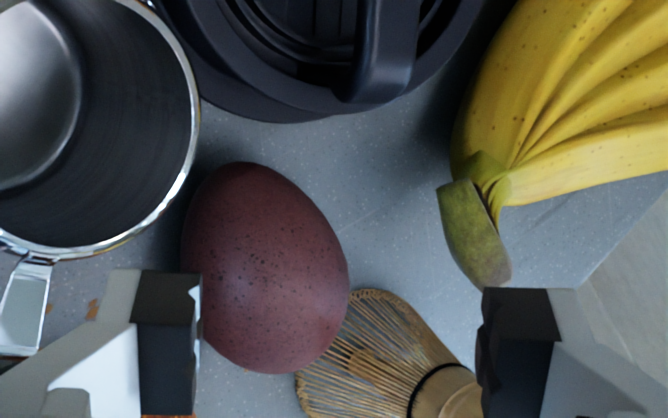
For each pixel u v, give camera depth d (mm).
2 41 359
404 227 462
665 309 920
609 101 454
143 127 333
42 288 287
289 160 426
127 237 291
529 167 429
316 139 431
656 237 848
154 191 312
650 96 466
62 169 368
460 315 487
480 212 384
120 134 347
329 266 376
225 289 367
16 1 264
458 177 421
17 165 369
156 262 404
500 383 171
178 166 308
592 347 164
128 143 340
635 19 450
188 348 166
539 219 502
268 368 384
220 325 372
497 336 168
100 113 364
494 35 450
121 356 162
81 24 355
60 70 371
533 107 428
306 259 370
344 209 444
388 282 463
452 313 485
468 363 495
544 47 436
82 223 321
